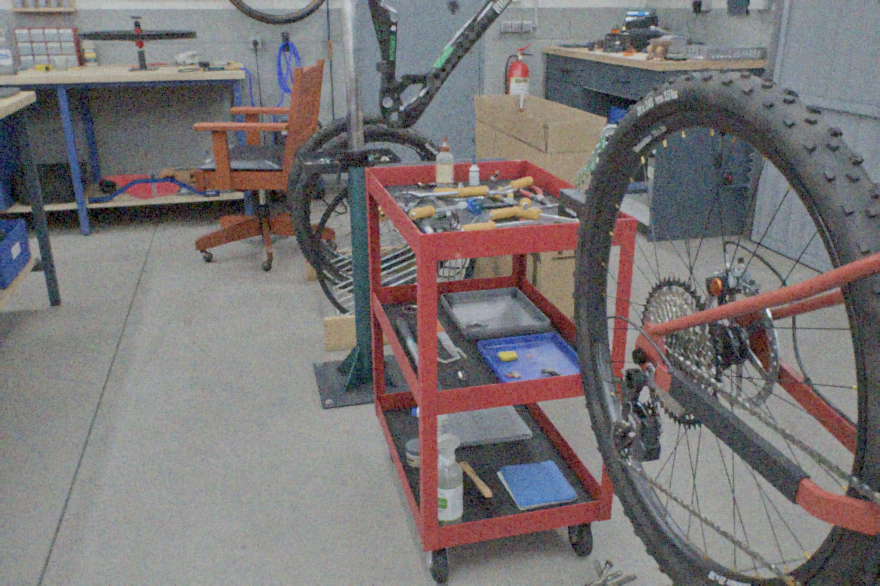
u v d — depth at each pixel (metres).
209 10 4.726
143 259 3.969
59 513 1.999
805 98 3.731
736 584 0.988
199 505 2.030
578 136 2.487
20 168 4.508
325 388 2.621
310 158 2.673
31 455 2.255
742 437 0.847
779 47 3.876
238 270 3.804
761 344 1.032
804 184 0.786
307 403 2.544
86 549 1.868
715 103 0.911
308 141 3.405
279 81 4.883
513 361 1.773
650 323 1.008
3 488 2.103
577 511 1.738
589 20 5.348
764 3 3.954
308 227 3.170
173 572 1.792
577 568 1.802
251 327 3.138
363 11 4.957
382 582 1.760
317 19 4.900
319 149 3.106
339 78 5.056
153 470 2.182
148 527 1.945
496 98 3.183
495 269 3.113
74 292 3.520
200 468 2.191
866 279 0.712
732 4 4.225
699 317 0.896
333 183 5.282
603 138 1.529
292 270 3.802
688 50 4.185
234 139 5.019
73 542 1.892
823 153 0.763
